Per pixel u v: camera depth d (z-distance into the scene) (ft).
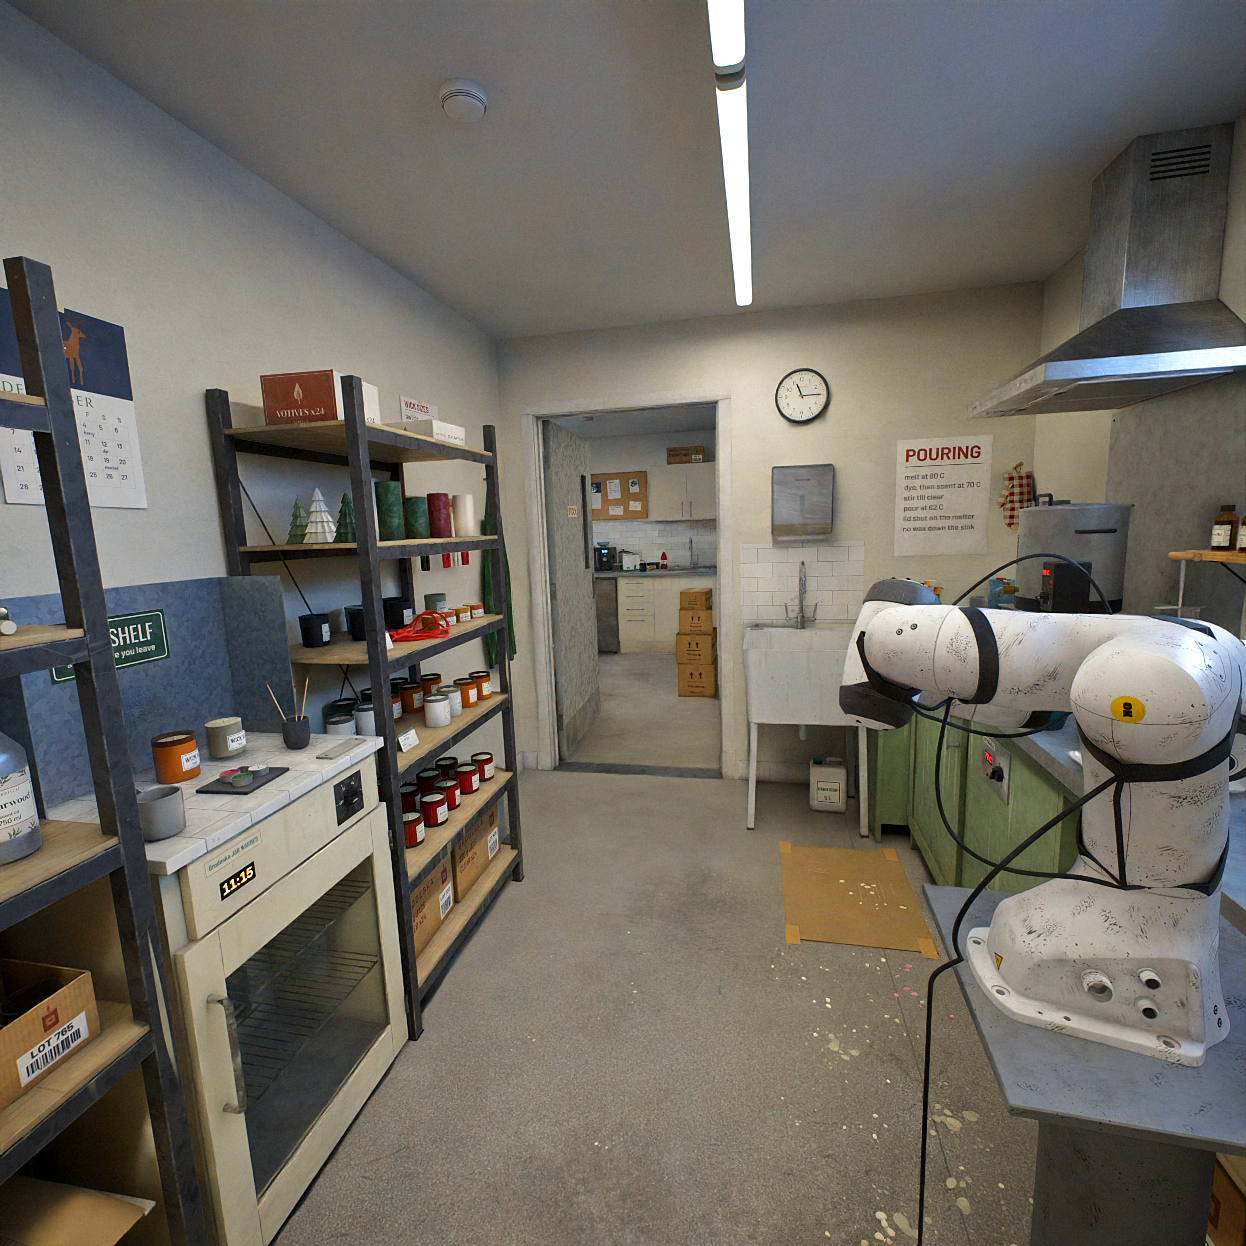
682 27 4.274
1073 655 2.181
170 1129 3.380
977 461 9.760
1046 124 5.500
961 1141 4.686
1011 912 2.240
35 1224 3.104
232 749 4.832
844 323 9.875
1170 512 6.412
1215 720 1.681
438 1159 4.693
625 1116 4.978
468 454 6.874
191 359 5.144
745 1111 4.983
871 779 9.300
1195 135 5.624
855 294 9.508
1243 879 2.859
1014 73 4.845
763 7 4.133
